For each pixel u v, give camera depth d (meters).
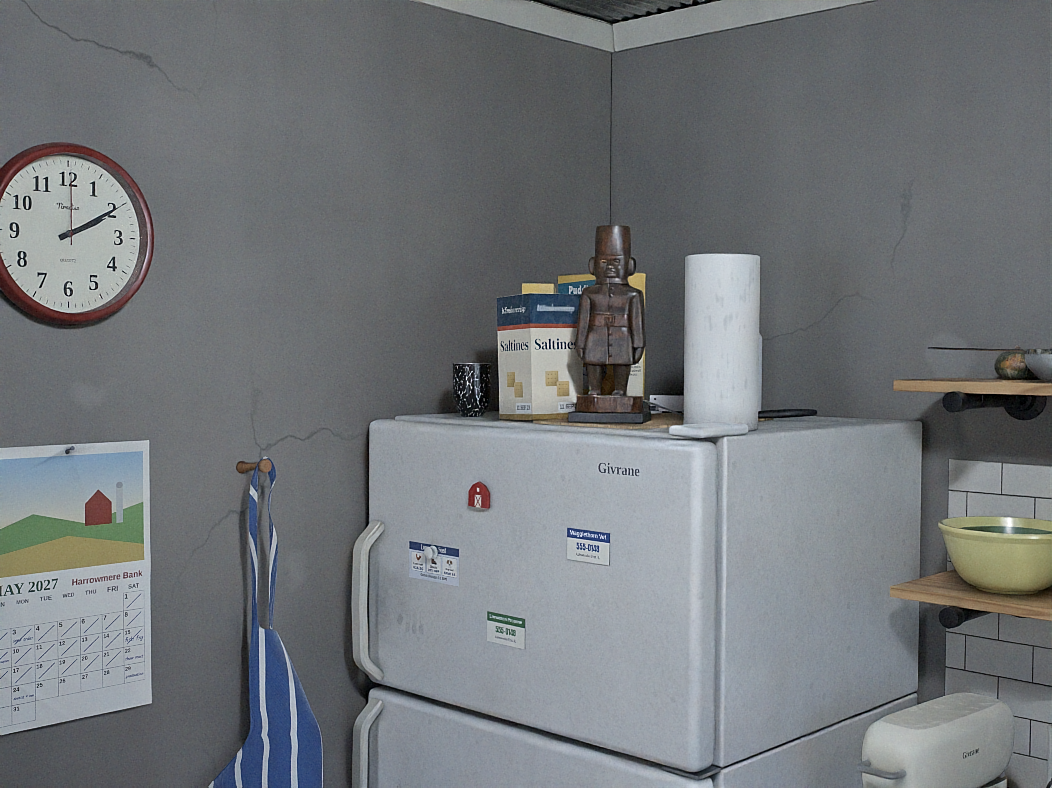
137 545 2.099
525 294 2.262
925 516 2.428
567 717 2.070
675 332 2.822
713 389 2.050
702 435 1.892
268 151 2.270
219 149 2.199
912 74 2.428
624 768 1.993
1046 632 2.273
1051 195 2.254
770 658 2.034
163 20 2.116
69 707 2.021
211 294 2.195
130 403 2.092
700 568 1.896
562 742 2.095
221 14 2.194
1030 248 2.281
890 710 2.321
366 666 2.354
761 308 2.668
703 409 2.059
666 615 1.929
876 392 2.492
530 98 2.743
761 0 2.634
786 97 2.617
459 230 2.605
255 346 2.262
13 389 1.952
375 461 2.388
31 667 1.975
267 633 2.209
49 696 1.997
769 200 2.650
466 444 2.219
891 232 2.464
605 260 2.171
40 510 1.981
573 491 2.052
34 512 1.974
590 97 2.881
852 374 2.527
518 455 2.134
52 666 1.999
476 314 2.646
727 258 2.040
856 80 2.509
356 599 2.347
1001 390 2.063
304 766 2.201
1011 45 2.297
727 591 1.945
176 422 2.154
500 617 2.169
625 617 1.983
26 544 1.966
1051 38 2.248
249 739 2.199
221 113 2.199
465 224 2.617
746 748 1.993
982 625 2.353
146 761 2.131
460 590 2.237
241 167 2.231
